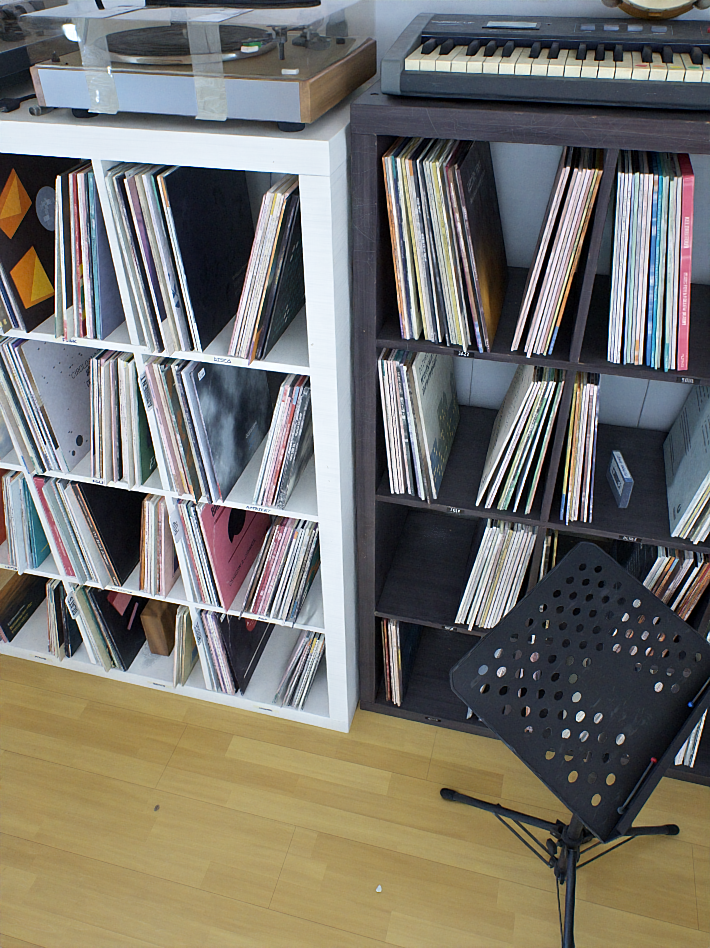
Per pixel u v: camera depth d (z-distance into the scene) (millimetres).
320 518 1567
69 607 1956
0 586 2141
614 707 1275
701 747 1931
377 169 1196
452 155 1218
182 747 1991
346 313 1346
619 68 1074
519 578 1650
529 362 1322
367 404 1463
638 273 1213
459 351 1344
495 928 1641
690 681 1344
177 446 1553
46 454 1672
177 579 1916
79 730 2033
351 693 1975
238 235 1495
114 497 1842
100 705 2095
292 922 1654
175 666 2003
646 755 1235
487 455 1674
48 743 2004
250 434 1708
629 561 1711
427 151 1222
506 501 1545
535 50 1135
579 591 1405
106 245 1342
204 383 1466
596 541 2005
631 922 1648
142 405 1535
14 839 1803
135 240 1274
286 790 1894
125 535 1896
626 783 1197
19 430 1636
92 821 1836
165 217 1262
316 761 1956
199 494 1610
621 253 1183
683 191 1107
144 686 2141
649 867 1739
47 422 1607
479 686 1237
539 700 1248
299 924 1651
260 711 2064
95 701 2105
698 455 1458
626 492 1532
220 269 1434
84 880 1728
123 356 1470
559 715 2008
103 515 1803
